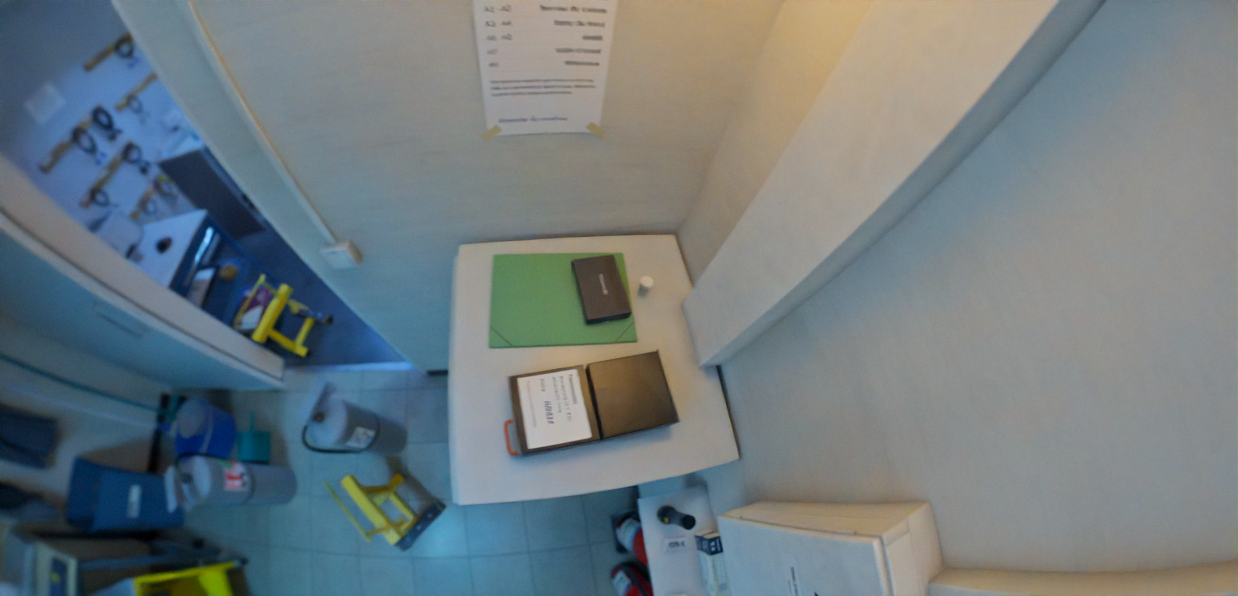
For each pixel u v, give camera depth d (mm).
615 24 422
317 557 1133
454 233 793
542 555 1359
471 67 447
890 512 270
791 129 452
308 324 1702
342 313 1809
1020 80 126
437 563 1259
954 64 159
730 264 569
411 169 597
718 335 627
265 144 429
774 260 450
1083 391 116
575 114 561
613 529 1285
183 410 1077
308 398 904
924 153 210
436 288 995
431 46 400
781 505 487
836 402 412
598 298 736
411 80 439
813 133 340
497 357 677
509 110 530
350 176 569
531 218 798
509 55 441
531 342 697
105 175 801
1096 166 97
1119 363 89
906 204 270
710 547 670
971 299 223
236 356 1198
